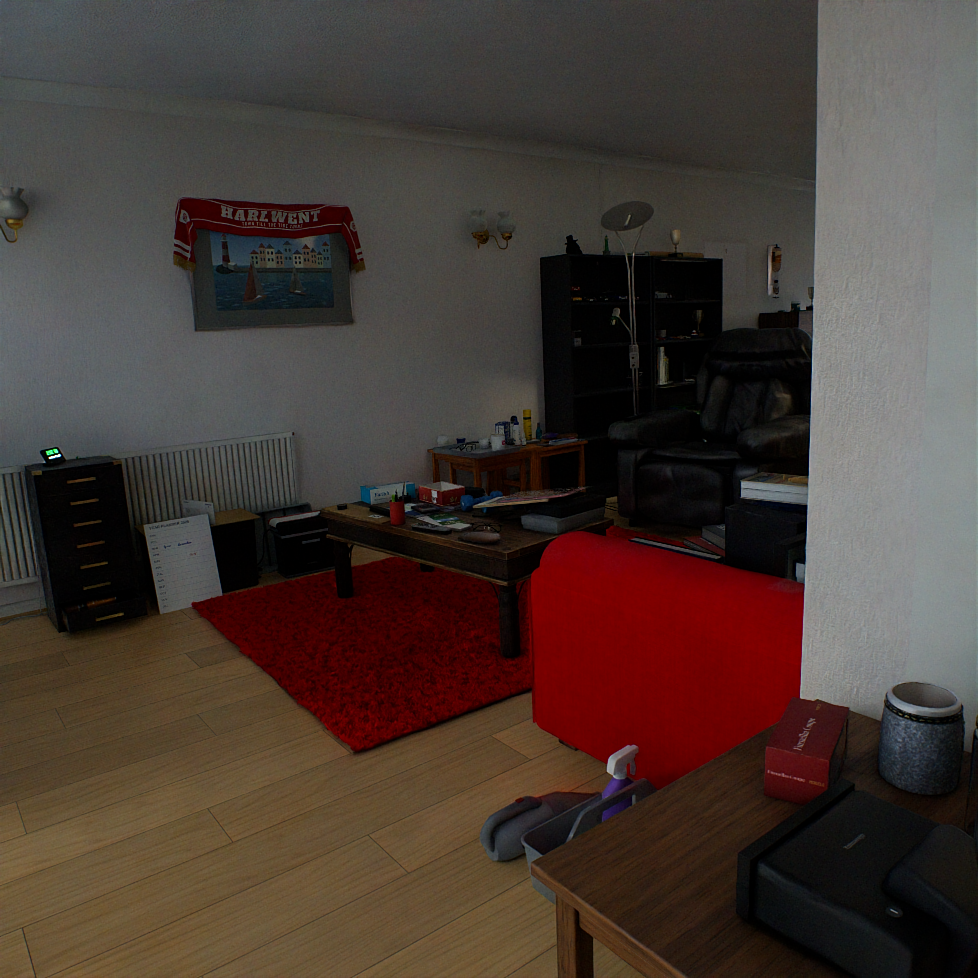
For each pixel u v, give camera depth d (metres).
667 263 6.105
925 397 1.110
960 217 1.036
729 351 4.842
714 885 0.848
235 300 4.139
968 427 1.071
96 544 3.493
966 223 1.031
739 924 0.789
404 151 4.637
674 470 4.417
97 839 1.988
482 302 5.118
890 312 1.130
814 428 1.254
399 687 2.733
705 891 0.839
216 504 4.144
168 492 3.985
